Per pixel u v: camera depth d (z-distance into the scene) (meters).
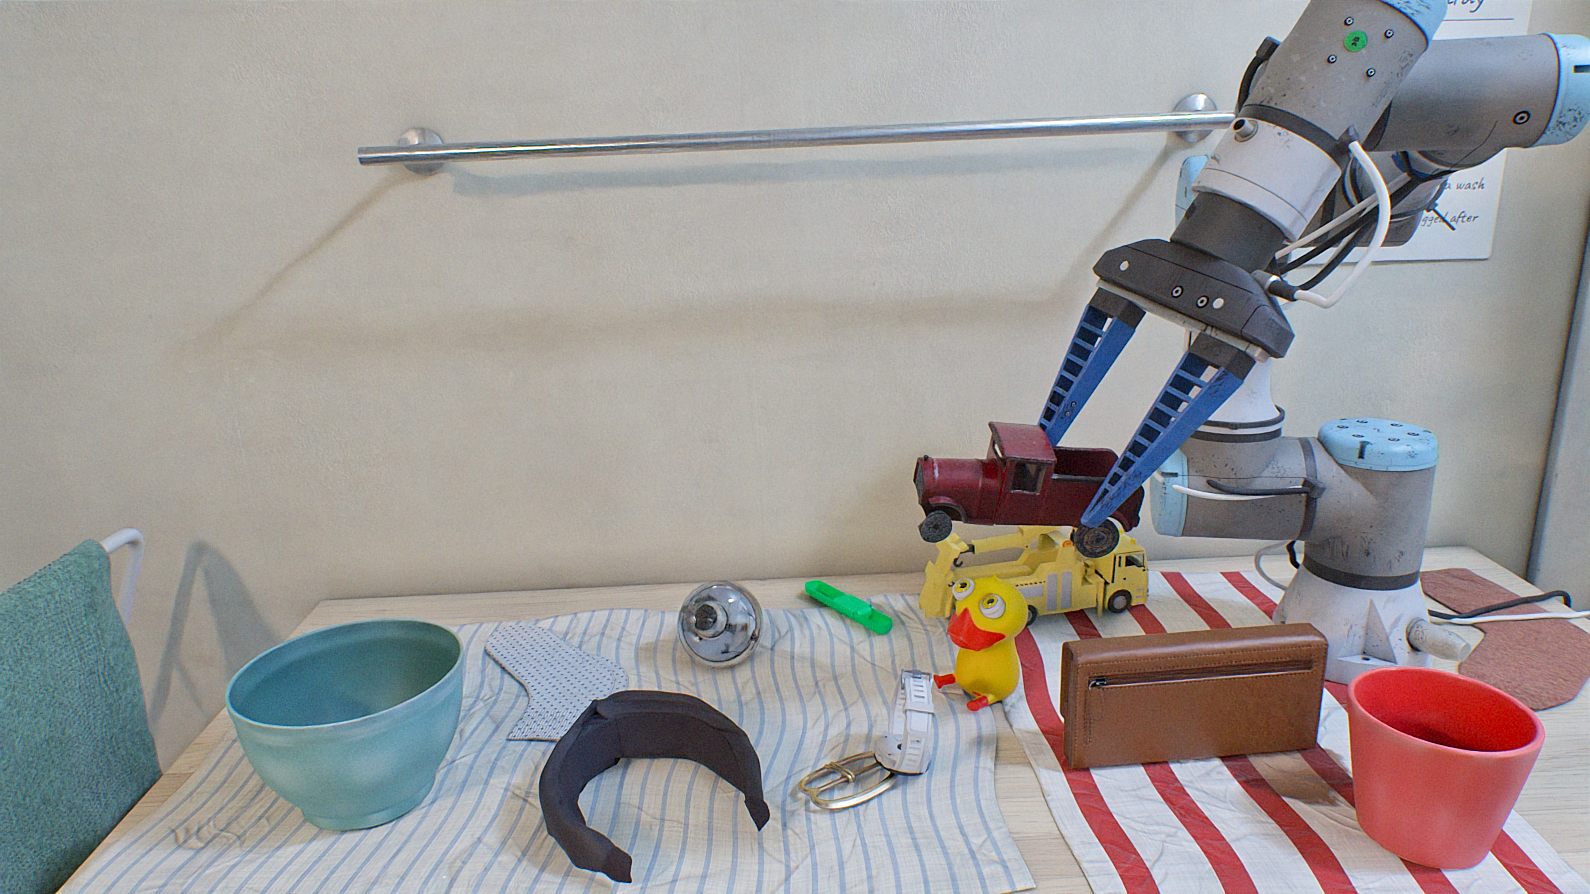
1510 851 0.686
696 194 1.021
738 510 1.118
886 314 1.060
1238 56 0.996
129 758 0.988
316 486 1.099
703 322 1.058
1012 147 1.015
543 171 1.011
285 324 1.048
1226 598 1.046
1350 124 0.538
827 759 0.814
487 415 1.081
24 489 1.092
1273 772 0.776
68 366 1.056
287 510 1.106
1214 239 0.556
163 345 1.052
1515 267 1.062
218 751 0.858
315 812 0.737
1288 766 0.782
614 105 0.995
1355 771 0.701
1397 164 0.710
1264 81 0.558
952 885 0.676
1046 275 1.052
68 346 1.050
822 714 0.875
